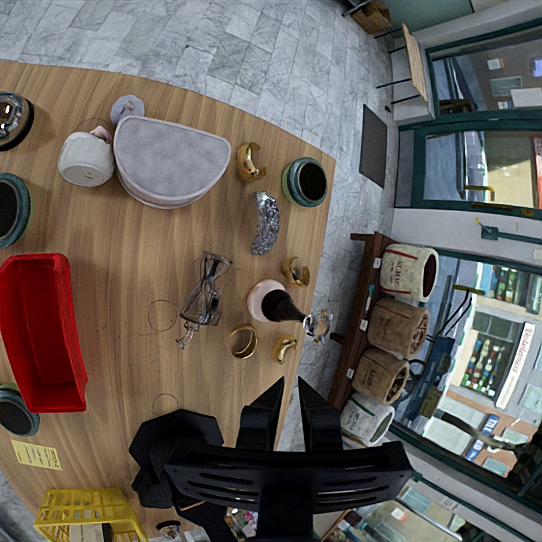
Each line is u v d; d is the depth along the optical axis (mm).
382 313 1580
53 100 170
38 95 150
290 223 452
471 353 8499
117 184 269
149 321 335
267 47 1048
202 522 237
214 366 418
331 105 1431
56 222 228
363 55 1529
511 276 7178
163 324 349
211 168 263
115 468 321
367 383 1598
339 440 120
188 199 275
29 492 186
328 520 1392
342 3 1243
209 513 254
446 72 3175
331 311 1831
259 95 1122
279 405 182
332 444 118
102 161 200
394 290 1539
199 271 369
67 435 261
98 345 292
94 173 210
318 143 1432
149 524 378
